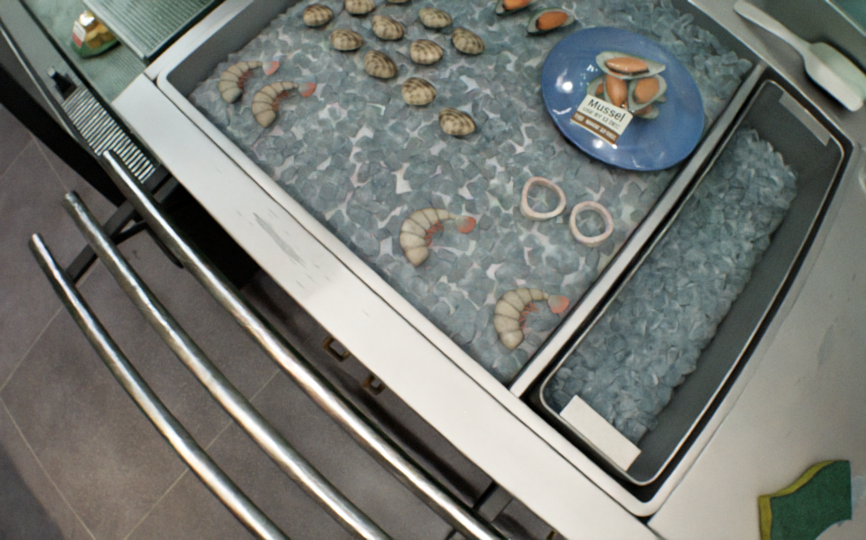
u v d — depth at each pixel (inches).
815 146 23.28
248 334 21.29
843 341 18.96
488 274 22.00
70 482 48.72
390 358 19.04
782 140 24.90
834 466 16.56
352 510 19.39
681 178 21.40
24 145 60.23
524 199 21.99
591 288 21.68
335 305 19.54
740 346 19.68
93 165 26.17
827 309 19.35
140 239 56.24
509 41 25.09
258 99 23.18
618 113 21.33
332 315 19.45
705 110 24.18
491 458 18.10
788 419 18.18
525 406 18.50
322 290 19.69
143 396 20.35
